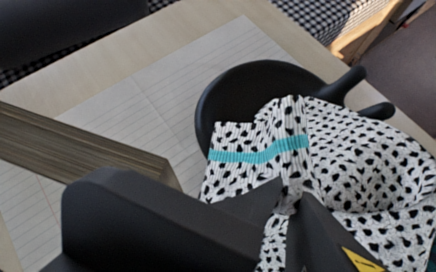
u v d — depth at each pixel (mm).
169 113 217
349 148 147
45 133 92
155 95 225
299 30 262
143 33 258
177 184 121
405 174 133
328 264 57
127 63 241
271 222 100
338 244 58
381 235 116
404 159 134
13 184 190
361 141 147
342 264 52
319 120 181
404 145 137
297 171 95
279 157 100
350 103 224
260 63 222
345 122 168
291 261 79
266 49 249
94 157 88
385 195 135
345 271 50
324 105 191
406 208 113
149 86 229
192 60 242
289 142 100
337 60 245
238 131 136
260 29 261
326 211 79
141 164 88
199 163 199
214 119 208
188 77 234
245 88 222
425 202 110
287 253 85
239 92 220
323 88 208
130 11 520
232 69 220
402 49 1495
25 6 445
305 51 249
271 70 223
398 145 138
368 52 1480
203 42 252
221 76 216
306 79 216
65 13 468
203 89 228
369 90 230
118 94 225
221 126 143
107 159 88
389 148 139
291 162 96
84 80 232
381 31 1241
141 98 224
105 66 239
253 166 119
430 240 112
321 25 596
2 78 520
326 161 146
